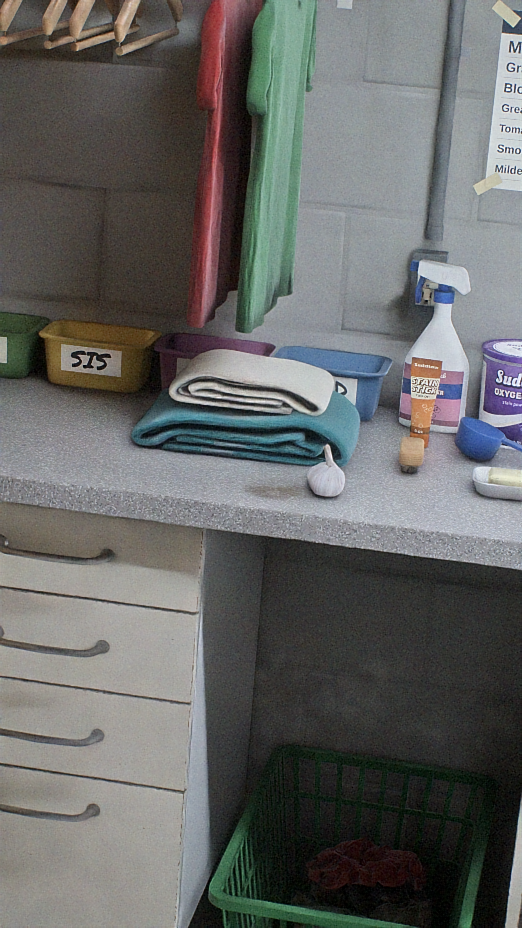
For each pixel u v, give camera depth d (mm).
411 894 3435
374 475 2953
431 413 3098
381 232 3258
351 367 3312
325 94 3212
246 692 3440
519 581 3380
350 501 2824
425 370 3086
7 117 3319
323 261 3289
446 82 3151
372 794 3540
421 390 3089
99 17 3245
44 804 2999
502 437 3067
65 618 2908
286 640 3488
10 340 3288
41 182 3341
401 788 3530
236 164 2985
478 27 3140
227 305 3340
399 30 3163
